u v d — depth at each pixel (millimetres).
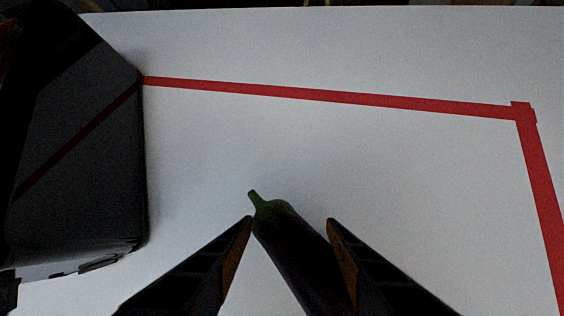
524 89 272
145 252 268
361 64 330
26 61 201
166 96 370
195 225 272
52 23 240
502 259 208
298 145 293
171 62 403
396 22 353
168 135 336
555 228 210
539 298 192
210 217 273
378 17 364
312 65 345
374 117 291
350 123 293
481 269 207
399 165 260
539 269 200
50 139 194
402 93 299
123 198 255
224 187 286
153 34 449
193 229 270
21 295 271
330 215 251
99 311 249
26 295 270
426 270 215
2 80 185
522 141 248
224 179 290
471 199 233
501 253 210
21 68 195
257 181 282
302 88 330
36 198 167
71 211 191
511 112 263
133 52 436
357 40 351
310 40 368
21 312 263
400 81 307
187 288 65
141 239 262
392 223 237
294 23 391
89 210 208
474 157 250
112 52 334
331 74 332
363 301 66
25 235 152
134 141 312
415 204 240
